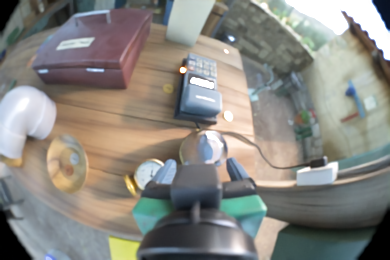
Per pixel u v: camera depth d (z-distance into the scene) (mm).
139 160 211
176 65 312
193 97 222
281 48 1760
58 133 155
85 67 157
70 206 118
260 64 2298
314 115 1672
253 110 1685
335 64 1167
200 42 386
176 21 273
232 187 74
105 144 196
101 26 174
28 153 91
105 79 202
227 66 383
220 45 421
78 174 151
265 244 1021
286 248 94
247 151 298
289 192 180
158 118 250
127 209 169
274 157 1552
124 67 191
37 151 112
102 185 168
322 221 79
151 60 292
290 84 1990
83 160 161
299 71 2189
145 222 50
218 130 289
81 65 150
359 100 711
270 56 2022
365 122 590
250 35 1682
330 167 112
